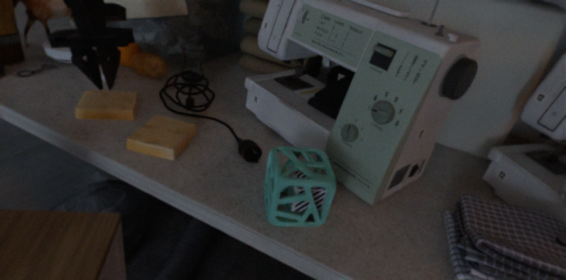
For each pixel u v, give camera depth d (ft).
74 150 2.114
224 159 2.170
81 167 4.386
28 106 2.295
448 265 1.747
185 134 2.198
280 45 2.302
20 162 3.650
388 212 2.010
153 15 2.913
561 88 1.986
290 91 2.492
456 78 1.712
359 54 1.926
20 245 1.802
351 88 1.959
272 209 1.698
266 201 1.871
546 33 2.282
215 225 1.836
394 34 1.794
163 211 4.988
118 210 3.966
